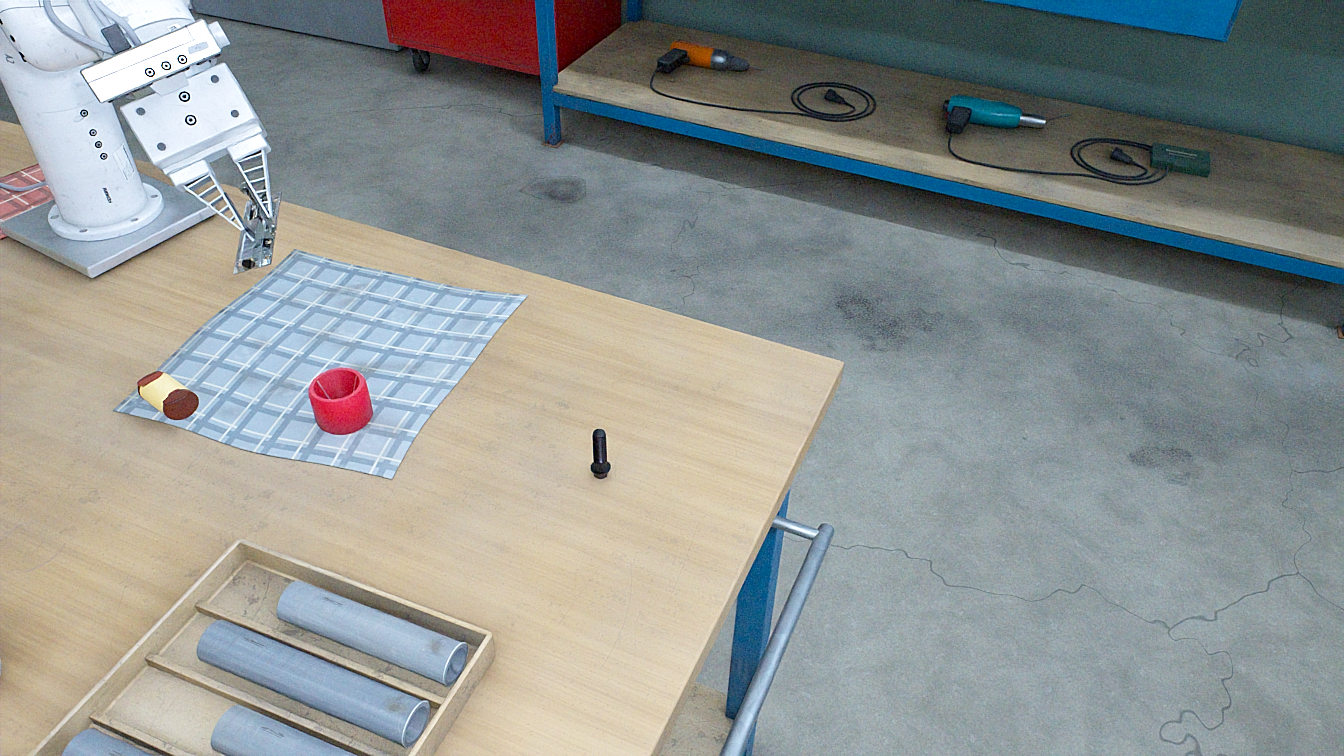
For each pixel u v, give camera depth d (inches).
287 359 40.31
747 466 36.44
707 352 41.50
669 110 113.90
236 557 31.69
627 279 101.34
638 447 37.05
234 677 28.93
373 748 26.95
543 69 116.70
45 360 39.92
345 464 35.88
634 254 104.92
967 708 64.88
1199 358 93.96
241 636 28.59
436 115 128.58
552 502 34.82
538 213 110.72
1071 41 115.51
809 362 41.18
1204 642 69.35
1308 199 102.12
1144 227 98.61
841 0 123.64
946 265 104.96
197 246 46.51
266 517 33.93
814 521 76.94
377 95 132.64
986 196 103.50
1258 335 97.01
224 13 150.64
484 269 45.72
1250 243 95.51
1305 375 92.44
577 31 127.07
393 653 28.63
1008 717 64.46
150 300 43.19
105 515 33.80
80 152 43.33
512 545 33.29
